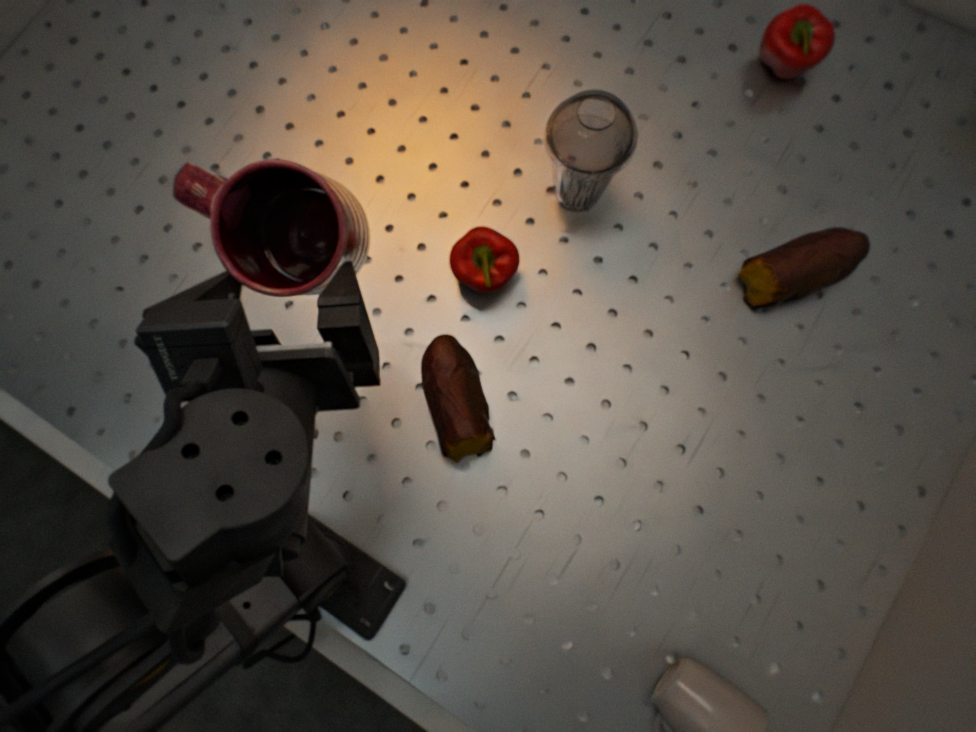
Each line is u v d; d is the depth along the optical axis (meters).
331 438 0.746
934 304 0.749
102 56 0.885
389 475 0.733
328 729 1.489
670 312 0.761
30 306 0.799
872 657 0.661
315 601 0.573
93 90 0.865
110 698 0.265
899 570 0.687
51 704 0.265
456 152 0.820
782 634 0.678
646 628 0.685
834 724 0.657
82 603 0.276
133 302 0.794
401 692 0.685
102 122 0.853
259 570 0.286
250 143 0.836
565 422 0.738
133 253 0.809
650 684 0.673
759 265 0.720
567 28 0.854
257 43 0.870
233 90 0.858
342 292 0.365
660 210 0.790
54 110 0.867
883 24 0.834
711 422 0.730
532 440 0.735
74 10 0.895
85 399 0.769
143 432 0.757
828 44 0.761
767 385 0.737
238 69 0.862
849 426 0.723
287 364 0.343
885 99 0.810
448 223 0.799
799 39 0.766
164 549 0.228
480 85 0.840
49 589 0.279
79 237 0.817
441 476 0.730
